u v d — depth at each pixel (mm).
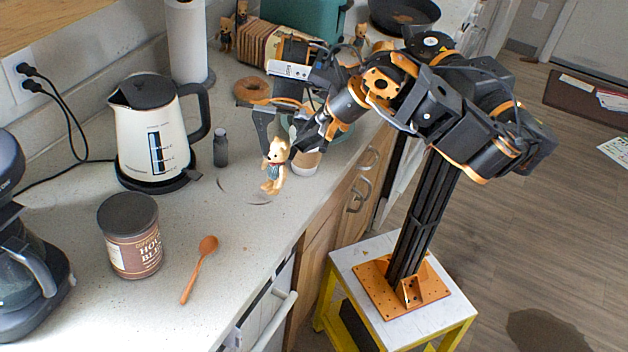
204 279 983
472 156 788
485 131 740
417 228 1323
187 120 1314
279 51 923
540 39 3526
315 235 1369
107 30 1234
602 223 2512
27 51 1054
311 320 1965
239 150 1254
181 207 1105
